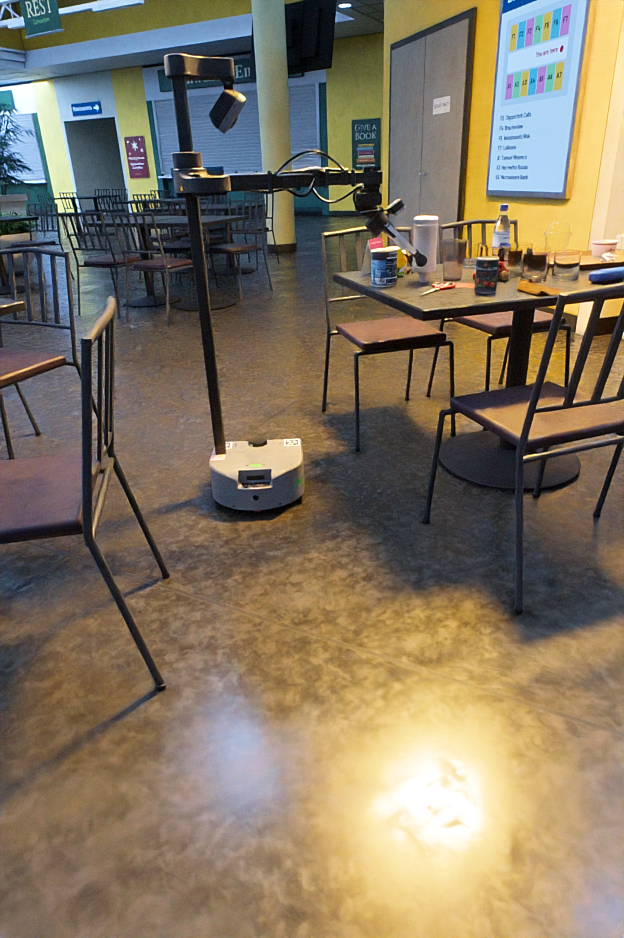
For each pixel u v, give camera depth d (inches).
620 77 140.82
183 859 43.11
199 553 77.65
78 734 53.10
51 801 47.49
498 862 42.16
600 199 152.43
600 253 94.83
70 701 56.48
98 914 40.10
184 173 68.64
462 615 65.25
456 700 54.98
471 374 138.99
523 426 59.21
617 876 41.06
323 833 44.43
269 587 70.82
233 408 124.62
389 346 99.26
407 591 69.25
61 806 47.08
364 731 52.32
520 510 62.17
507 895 40.25
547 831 43.98
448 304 69.24
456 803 46.15
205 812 46.22
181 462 102.26
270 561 75.51
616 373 135.95
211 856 43.23
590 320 53.51
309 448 105.51
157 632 64.55
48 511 51.97
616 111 143.45
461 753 50.03
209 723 53.66
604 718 52.64
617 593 67.61
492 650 60.43
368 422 115.23
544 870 41.58
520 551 63.26
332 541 79.05
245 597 69.32
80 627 65.71
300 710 54.59
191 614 66.99
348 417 117.89
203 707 55.29
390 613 65.96
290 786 47.91
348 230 107.88
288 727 52.98
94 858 43.40
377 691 56.24
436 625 63.98
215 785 48.22
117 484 95.82
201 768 49.64
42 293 98.92
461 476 92.97
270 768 49.41
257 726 53.19
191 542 80.03
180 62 67.72
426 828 44.49
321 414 119.83
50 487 55.99
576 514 82.87
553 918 38.93
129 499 67.64
